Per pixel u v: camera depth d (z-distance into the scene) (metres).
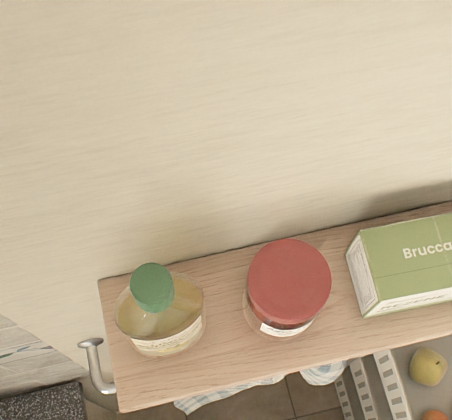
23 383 1.135
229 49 0.330
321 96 0.400
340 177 0.541
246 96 0.378
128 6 0.282
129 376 0.618
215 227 0.587
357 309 0.638
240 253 0.658
